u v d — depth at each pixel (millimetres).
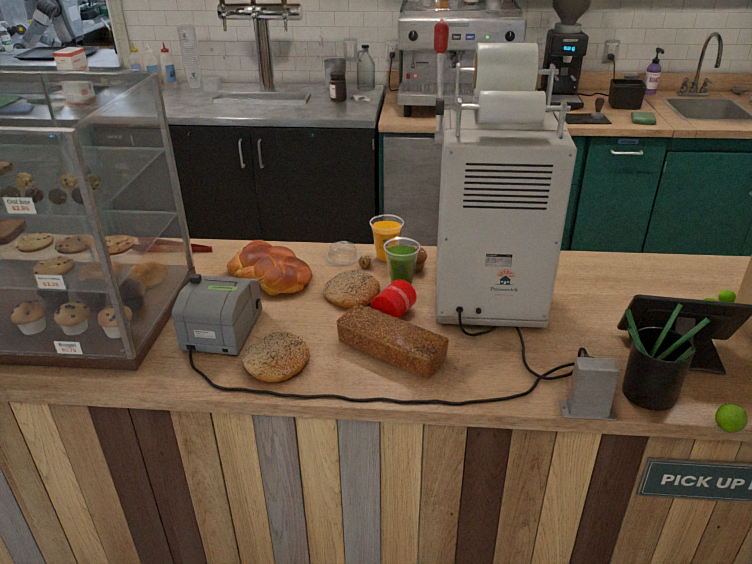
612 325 1562
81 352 1420
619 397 1342
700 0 3108
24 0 5513
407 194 3082
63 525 1692
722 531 1481
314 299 1674
